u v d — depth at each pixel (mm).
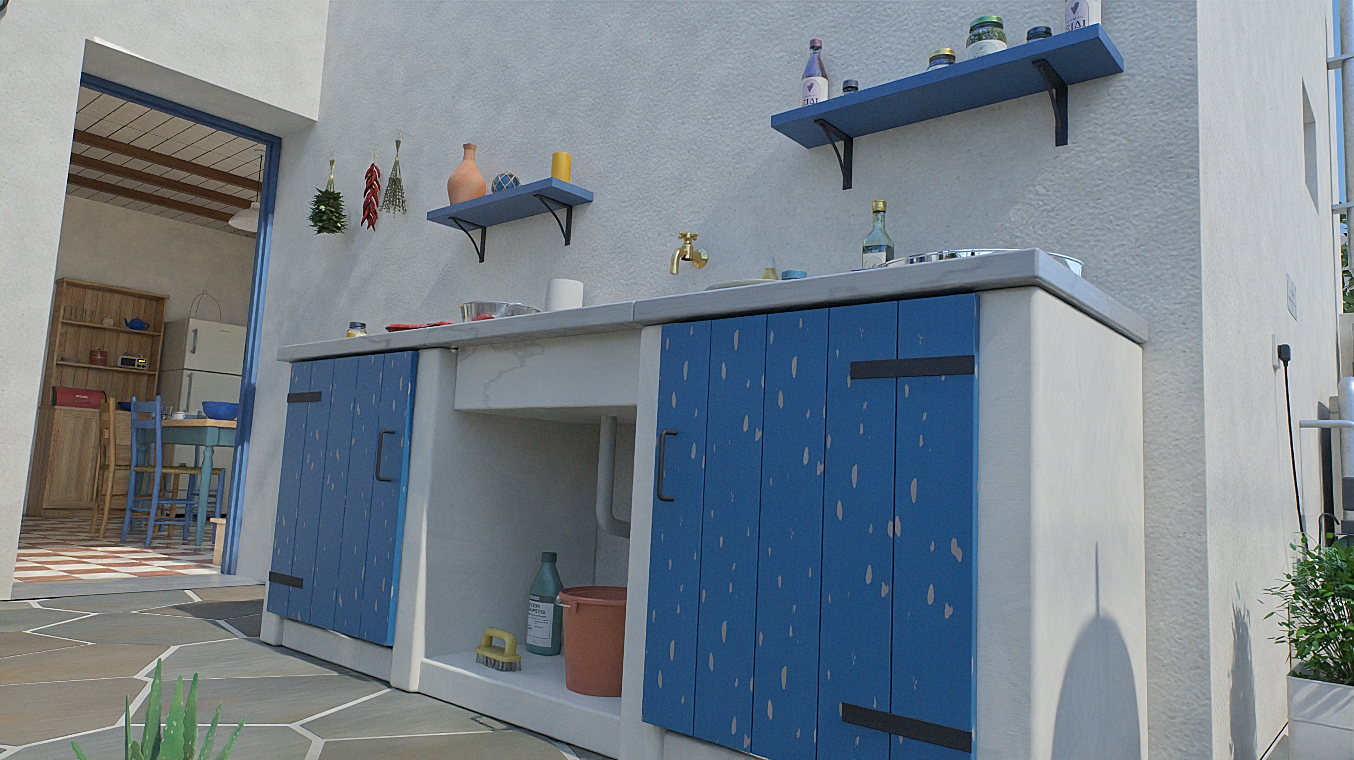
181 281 8145
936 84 1852
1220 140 1831
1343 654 1641
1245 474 1910
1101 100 1784
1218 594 1623
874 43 2150
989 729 1205
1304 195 3108
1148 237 1695
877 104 1961
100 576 3801
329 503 2379
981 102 1927
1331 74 4310
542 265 2878
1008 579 1212
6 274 3151
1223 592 1661
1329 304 3736
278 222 4203
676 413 1610
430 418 2161
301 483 2493
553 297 2600
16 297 3170
